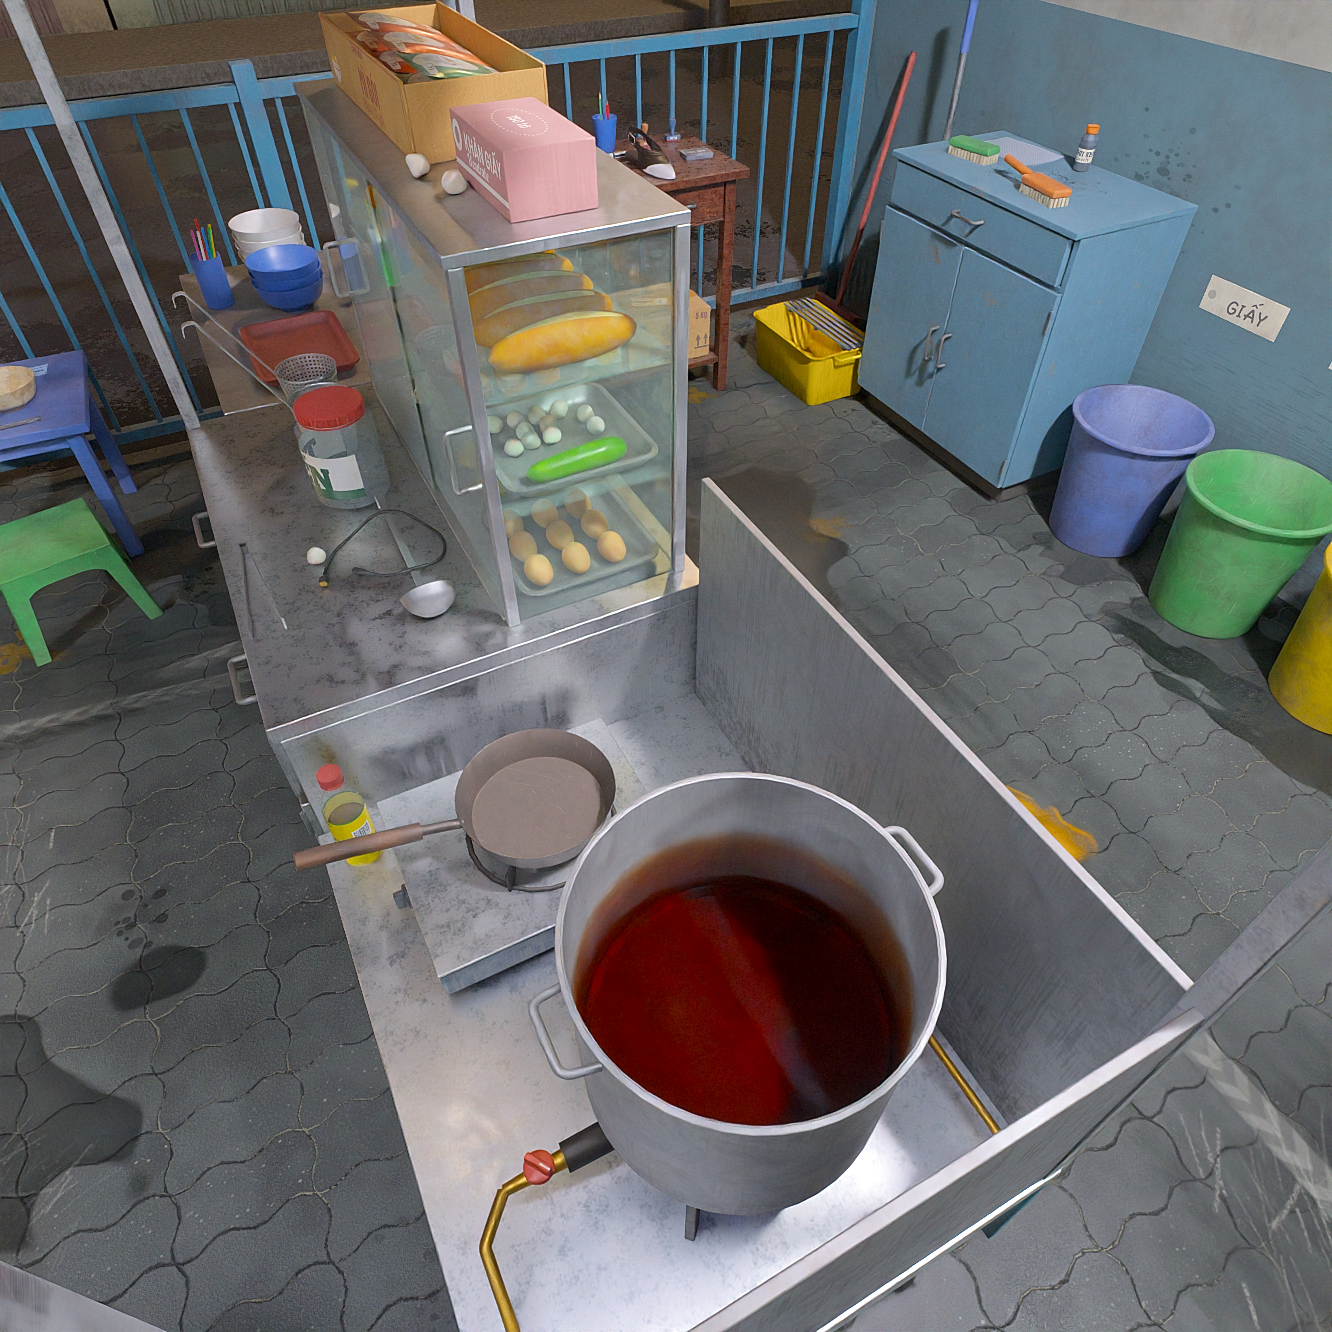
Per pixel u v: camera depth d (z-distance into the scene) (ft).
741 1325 1.991
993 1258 4.814
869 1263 2.439
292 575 4.702
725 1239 3.320
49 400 8.137
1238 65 7.376
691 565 4.765
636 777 4.459
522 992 3.977
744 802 3.151
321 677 4.188
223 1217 4.942
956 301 8.981
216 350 6.865
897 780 3.482
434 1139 3.557
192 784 7.000
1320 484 7.657
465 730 4.550
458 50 4.182
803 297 13.205
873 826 2.911
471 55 4.191
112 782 7.012
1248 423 8.280
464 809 4.069
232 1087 5.421
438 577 4.693
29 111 7.822
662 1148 2.595
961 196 8.484
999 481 9.274
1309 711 7.344
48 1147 5.187
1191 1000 2.432
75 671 7.851
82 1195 5.016
